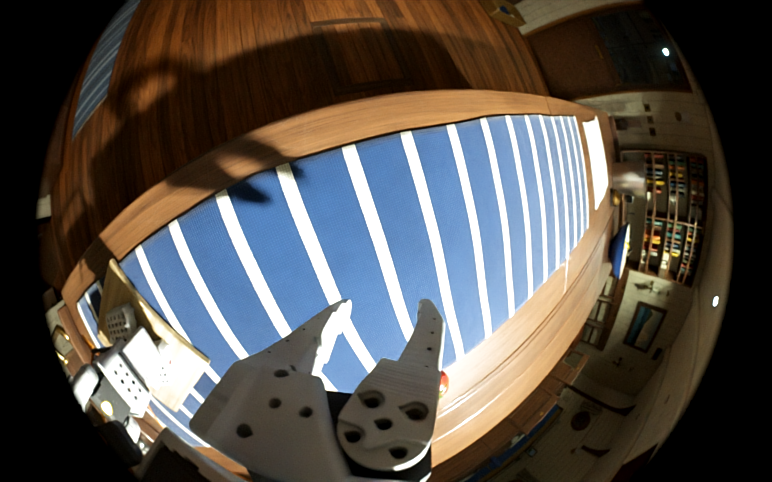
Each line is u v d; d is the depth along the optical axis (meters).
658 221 0.838
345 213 0.189
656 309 0.908
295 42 0.800
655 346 0.808
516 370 0.389
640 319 1.154
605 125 0.537
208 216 0.142
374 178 0.193
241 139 0.146
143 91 0.461
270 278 0.172
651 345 0.886
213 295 0.152
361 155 0.185
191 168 0.131
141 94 0.459
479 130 0.231
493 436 1.284
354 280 0.202
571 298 0.460
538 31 1.249
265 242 0.166
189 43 0.518
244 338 0.167
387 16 0.939
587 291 0.547
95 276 0.076
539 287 0.341
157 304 0.125
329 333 0.090
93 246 0.074
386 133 0.193
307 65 0.860
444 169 0.219
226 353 0.160
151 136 0.582
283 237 0.171
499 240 0.270
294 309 0.184
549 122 0.297
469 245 0.249
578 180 0.374
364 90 0.998
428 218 0.221
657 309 0.891
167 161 0.665
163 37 0.379
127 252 0.106
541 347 0.427
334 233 0.188
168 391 0.117
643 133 0.786
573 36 0.926
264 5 0.641
